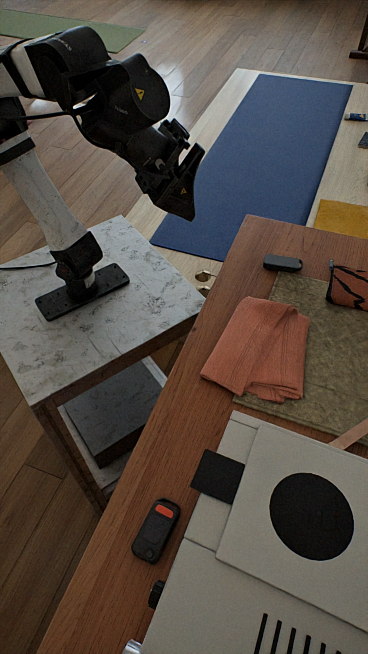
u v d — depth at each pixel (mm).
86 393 1318
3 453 1465
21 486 1395
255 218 966
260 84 2785
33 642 1142
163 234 1863
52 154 2689
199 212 1957
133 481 599
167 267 978
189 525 469
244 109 2577
